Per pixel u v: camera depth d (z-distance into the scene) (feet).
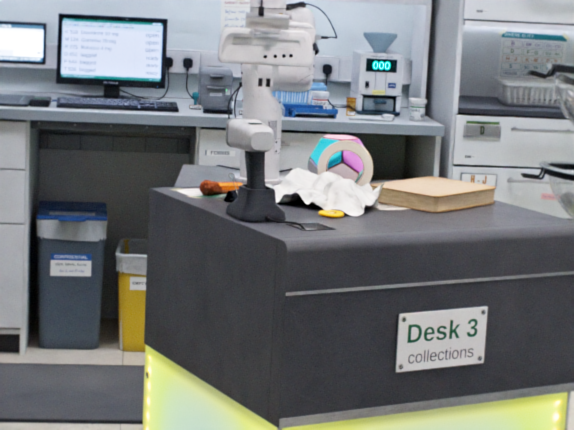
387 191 9.664
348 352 8.516
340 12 19.140
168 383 9.739
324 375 8.461
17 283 17.264
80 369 16.958
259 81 9.955
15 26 17.922
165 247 9.665
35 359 17.352
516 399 9.257
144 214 19.322
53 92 18.909
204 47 19.029
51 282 17.652
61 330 17.789
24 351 17.487
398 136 19.508
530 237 9.044
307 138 17.335
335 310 8.420
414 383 8.794
